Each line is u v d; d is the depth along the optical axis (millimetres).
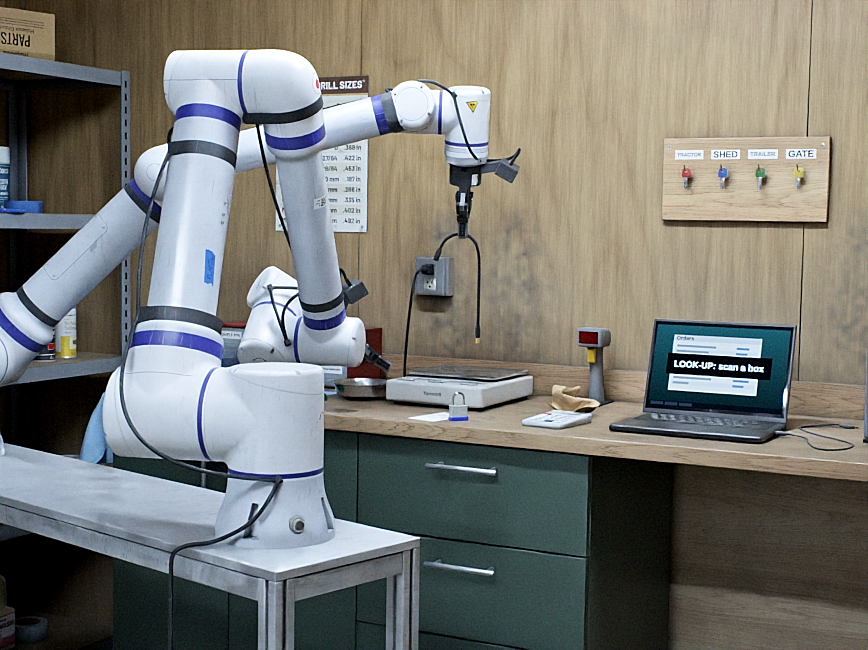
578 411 3147
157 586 3382
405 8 3651
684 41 3308
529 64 3497
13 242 4249
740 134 3260
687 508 3355
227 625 3291
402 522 3049
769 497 3260
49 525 2445
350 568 2147
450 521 2993
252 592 2068
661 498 3292
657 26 3337
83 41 4164
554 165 3483
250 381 2175
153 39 4042
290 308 2793
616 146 3404
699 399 3058
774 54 3211
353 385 3325
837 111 3153
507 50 3523
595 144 3429
